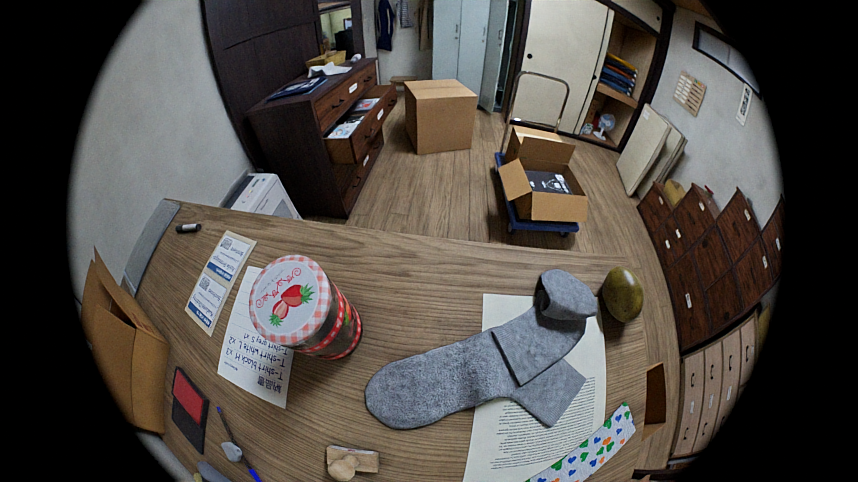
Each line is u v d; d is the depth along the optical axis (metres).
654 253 1.242
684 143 0.960
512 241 1.348
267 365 0.221
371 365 0.242
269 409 0.179
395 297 0.303
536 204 1.073
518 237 1.367
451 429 0.190
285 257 0.184
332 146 1.030
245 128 0.905
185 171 0.590
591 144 2.274
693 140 0.913
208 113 0.642
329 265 0.332
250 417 0.161
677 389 0.480
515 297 0.301
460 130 1.810
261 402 0.183
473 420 0.196
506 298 0.301
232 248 0.337
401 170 1.769
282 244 0.353
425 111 1.597
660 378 0.319
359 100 1.592
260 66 0.853
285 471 0.117
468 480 0.137
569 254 0.345
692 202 0.830
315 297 0.162
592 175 1.841
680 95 0.919
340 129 1.179
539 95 2.024
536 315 0.272
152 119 0.320
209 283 0.284
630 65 1.422
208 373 0.183
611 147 2.239
